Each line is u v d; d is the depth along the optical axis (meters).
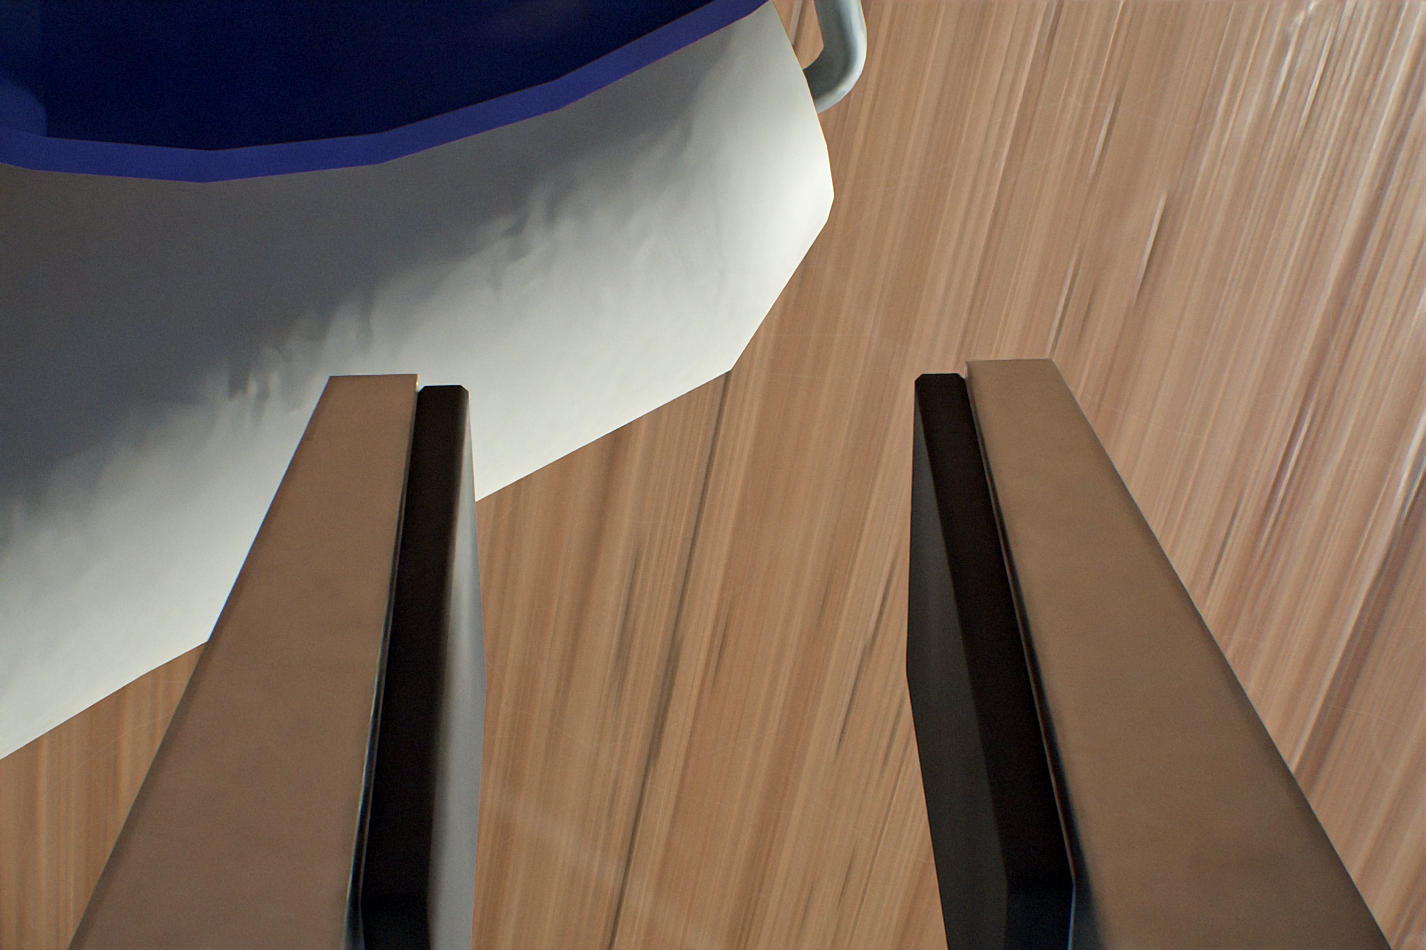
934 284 0.229
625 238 0.168
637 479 0.229
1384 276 0.254
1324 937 0.080
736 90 0.170
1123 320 0.242
